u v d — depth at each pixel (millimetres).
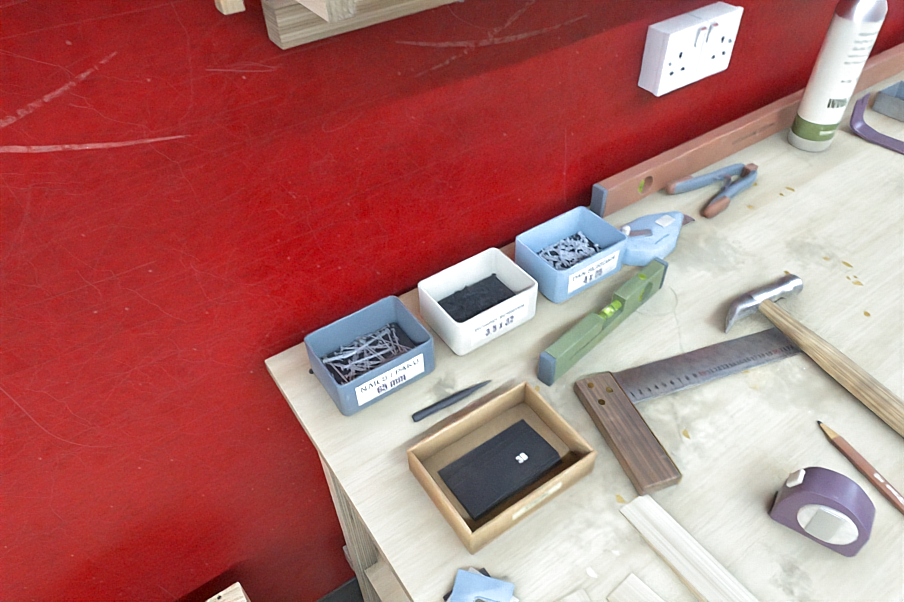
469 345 750
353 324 746
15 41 468
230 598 875
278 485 954
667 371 721
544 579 565
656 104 953
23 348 605
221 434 823
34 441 670
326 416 701
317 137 657
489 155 814
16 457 669
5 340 591
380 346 747
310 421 697
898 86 1156
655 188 977
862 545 550
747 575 562
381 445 671
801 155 1046
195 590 985
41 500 719
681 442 662
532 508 602
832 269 845
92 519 779
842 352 742
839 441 648
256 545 1010
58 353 629
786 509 578
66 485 727
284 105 616
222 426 816
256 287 721
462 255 895
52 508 734
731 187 955
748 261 862
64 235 567
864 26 911
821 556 572
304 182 679
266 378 812
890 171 1005
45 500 722
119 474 763
